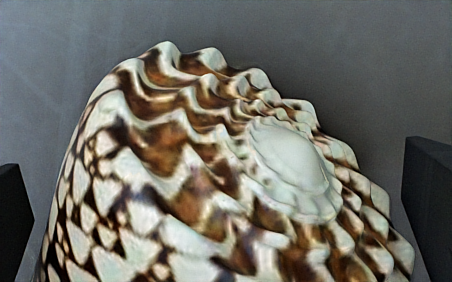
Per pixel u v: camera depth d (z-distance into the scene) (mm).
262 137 83
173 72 89
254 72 101
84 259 82
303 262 79
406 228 113
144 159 78
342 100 108
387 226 93
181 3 106
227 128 84
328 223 83
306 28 105
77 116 114
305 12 104
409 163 98
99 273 80
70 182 83
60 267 88
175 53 93
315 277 80
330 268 81
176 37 108
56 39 111
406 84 106
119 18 108
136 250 75
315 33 105
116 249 77
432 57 104
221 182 78
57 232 87
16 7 110
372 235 91
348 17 103
